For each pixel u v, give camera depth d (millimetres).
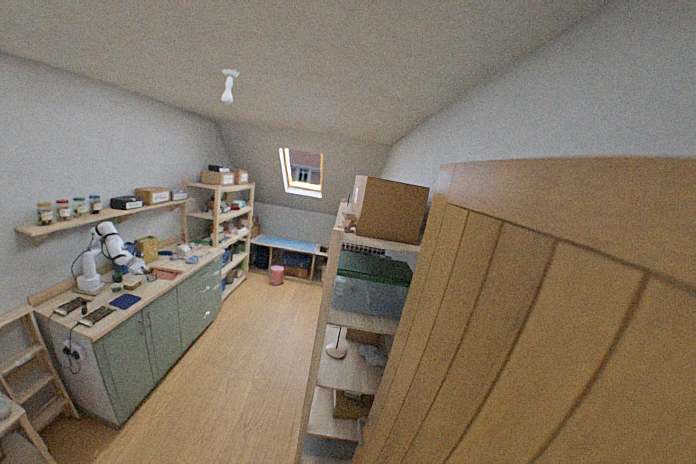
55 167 1141
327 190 3815
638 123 262
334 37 714
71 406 1176
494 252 421
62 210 1141
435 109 1256
